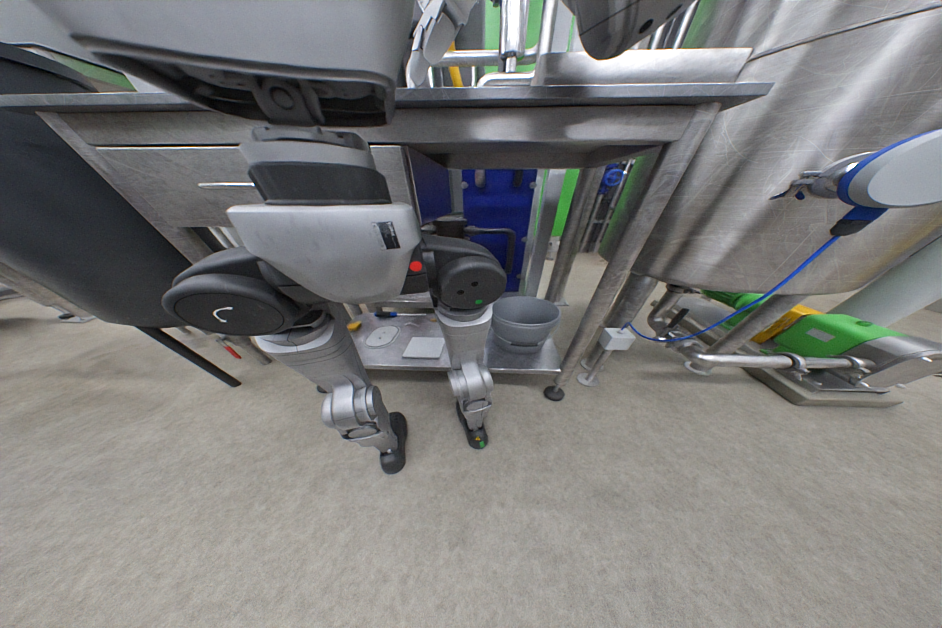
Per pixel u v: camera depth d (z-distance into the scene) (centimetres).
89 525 48.4
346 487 54.7
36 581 41.4
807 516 49.9
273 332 23.4
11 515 49.9
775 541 46.3
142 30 9.2
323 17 10.1
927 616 38.0
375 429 44.1
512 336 67.2
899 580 41.6
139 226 49.2
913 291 81.6
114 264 48.8
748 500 52.5
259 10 9.6
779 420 71.1
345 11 10.1
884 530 47.8
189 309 18.8
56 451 62.3
